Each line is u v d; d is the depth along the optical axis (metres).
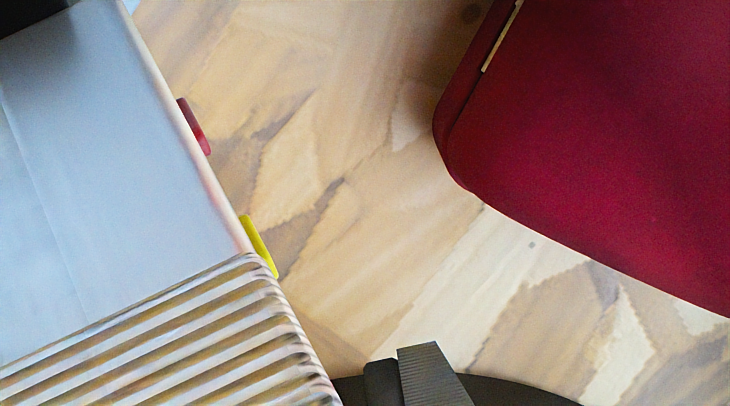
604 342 0.300
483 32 0.270
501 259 0.292
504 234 0.290
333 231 0.287
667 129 0.252
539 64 0.255
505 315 0.296
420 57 0.277
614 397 0.304
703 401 0.306
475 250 0.291
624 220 0.258
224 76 0.275
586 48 0.252
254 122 0.278
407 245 0.289
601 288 0.296
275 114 0.278
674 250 0.260
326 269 0.289
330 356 0.295
